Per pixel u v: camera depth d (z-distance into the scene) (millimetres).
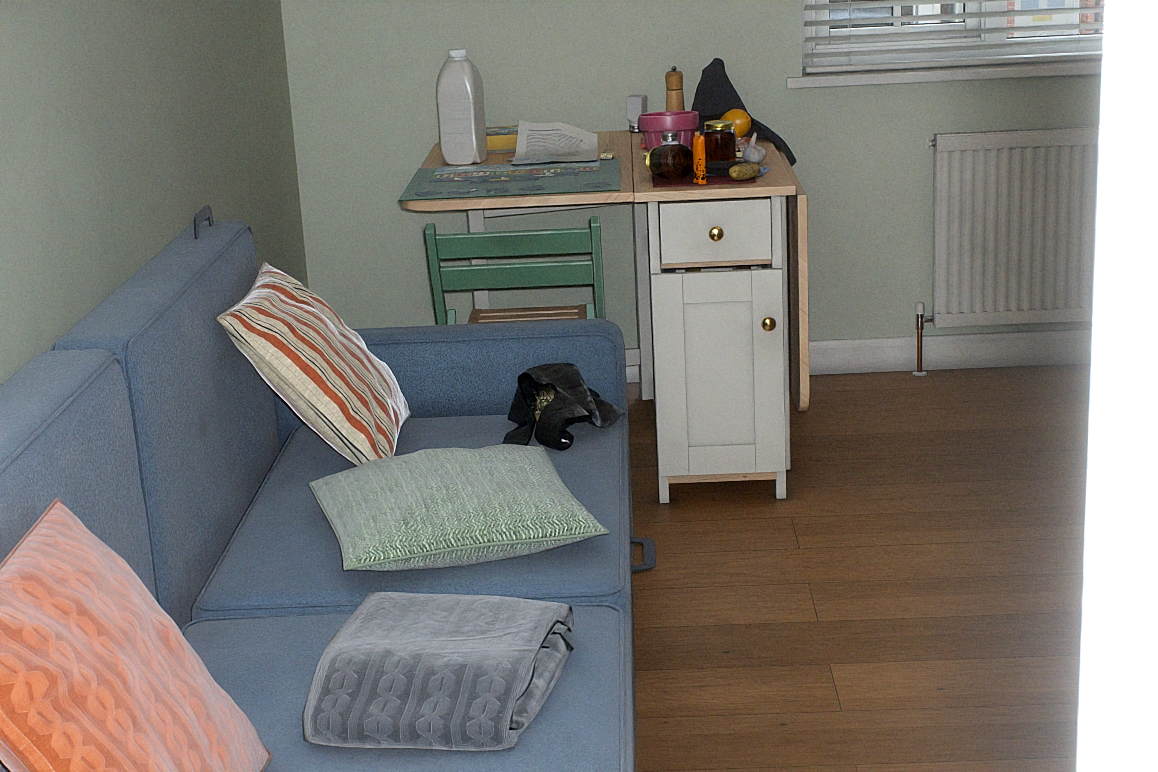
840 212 4960
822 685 3208
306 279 5033
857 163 4918
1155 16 230
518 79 4871
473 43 4845
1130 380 249
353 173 4960
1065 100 4853
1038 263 4914
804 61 4996
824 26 4978
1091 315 4953
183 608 2667
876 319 5049
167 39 3619
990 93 4852
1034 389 4844
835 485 4201
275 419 3387
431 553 2584
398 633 2260
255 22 4486
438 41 4846
